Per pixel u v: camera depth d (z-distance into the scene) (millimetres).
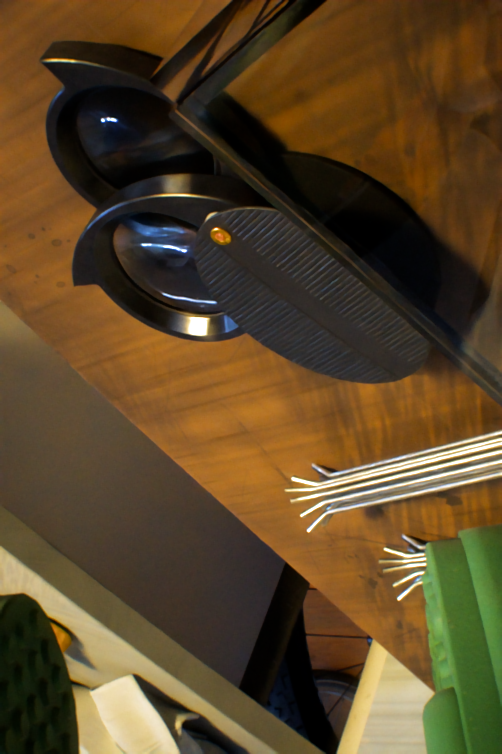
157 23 189
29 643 106
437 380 240
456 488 270
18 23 199
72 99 199
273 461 289
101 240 219
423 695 695
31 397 852
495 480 261
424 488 252
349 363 216
